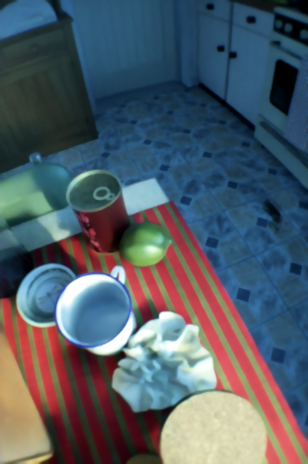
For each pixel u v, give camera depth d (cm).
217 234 133.2
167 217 45.6
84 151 181.8
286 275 116.8
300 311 106.1
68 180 47.1
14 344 34.5
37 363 32.8
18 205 45.5
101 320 35.9
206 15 163.2
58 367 32.5
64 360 33.0
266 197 144.9
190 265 40.0
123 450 26.1
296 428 25.4
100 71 208.1
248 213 139.3
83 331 35.1
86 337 34.6
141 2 173.2
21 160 177.3
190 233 43.4
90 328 35.3
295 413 82.4
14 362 31.3
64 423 28.1
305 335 99.8
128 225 41.3
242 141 175.7
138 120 199.5
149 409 28.9
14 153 170.7
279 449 24.3
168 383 30.4
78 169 170.8
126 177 162.1
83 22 171.0
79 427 27.8
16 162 176.7
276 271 118.5
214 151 170.8
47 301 37.3
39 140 171.6
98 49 193.4
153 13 183.3
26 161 179.6
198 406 23.3
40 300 37.4
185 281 38.6
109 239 39.1
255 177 154.5
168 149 175.0
